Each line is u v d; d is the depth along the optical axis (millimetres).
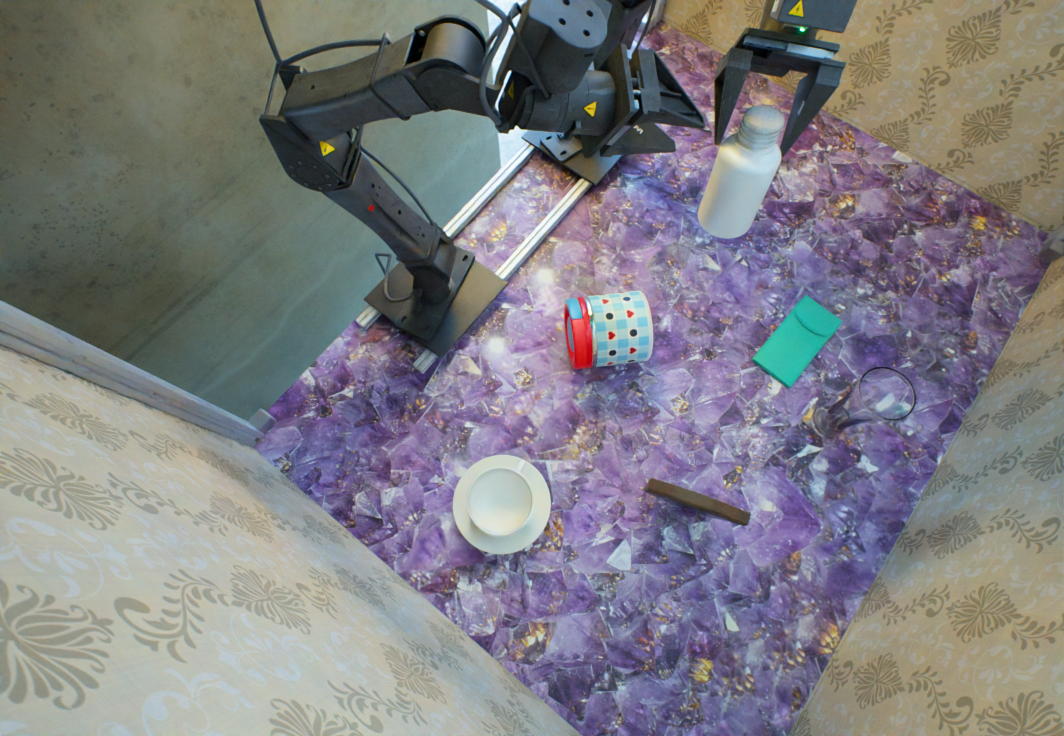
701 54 1263
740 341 1043
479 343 1041
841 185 1153
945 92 1038
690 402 1006
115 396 641
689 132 1194
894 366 1028
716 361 1030
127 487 439
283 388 1596
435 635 734
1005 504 752
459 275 1045
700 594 904
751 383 1017
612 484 959
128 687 248
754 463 971
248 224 1126
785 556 923
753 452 977
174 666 285
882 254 1102
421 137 1397
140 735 229
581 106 565
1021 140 1020
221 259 1126
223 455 768
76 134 782
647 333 926
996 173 1091
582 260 1096
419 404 1004
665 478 963
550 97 529
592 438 985
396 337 1044
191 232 1030
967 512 813
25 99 711
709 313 1061
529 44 490
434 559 920
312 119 613
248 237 1147
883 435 987
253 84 948
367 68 576
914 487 959
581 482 960
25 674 215
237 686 309
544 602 900
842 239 1112
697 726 846
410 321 1015
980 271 1090
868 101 1139
